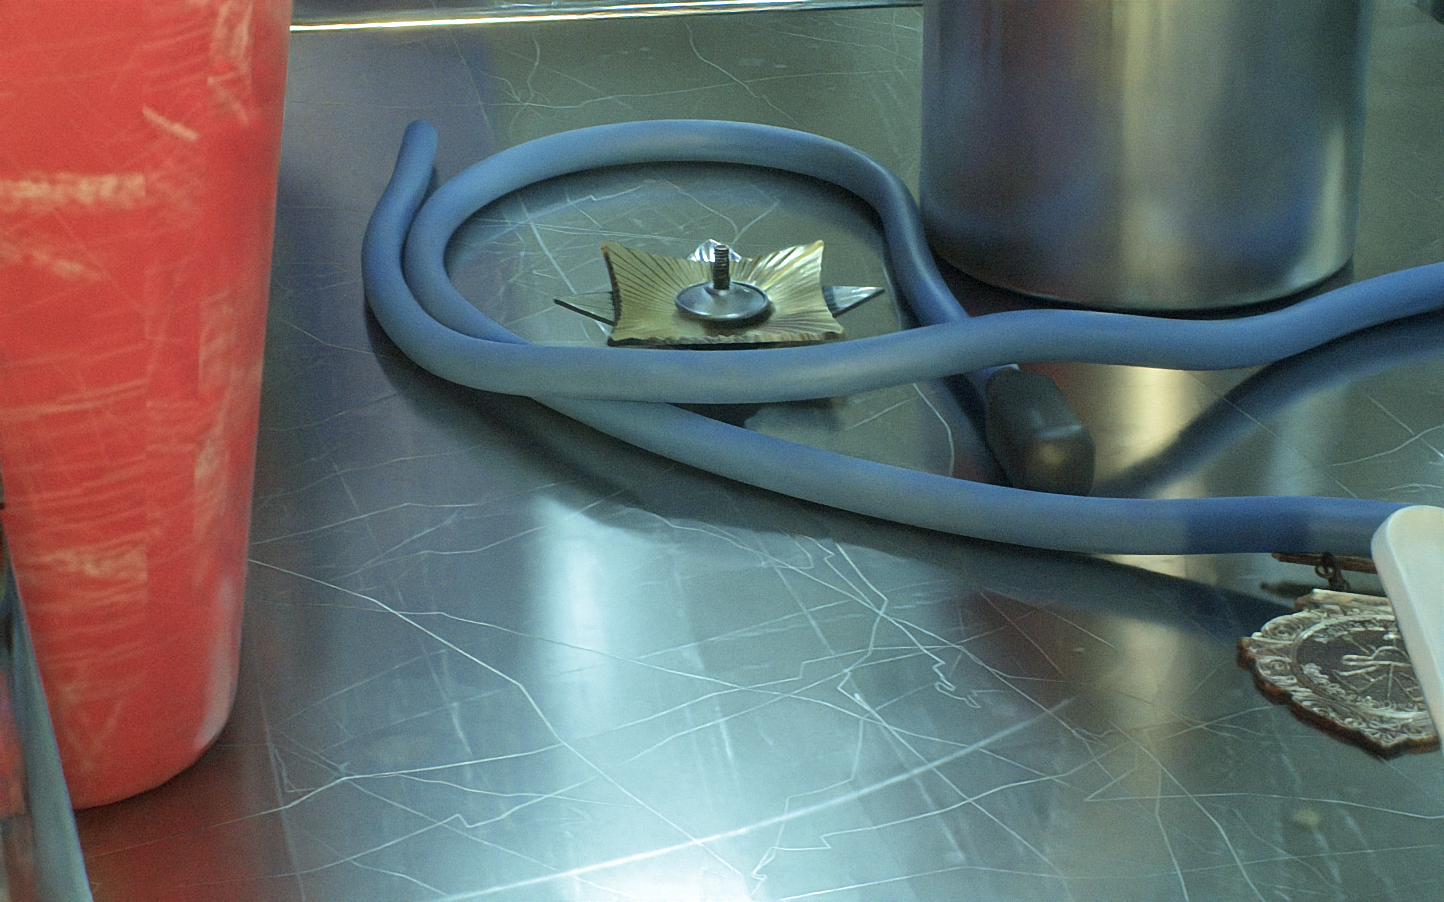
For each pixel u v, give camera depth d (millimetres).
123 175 323
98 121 318
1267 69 495
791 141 575
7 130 315
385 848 350
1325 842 350
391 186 549
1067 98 498
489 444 459
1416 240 542
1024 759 369
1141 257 503
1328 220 514
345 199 566
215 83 328
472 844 351
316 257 536
